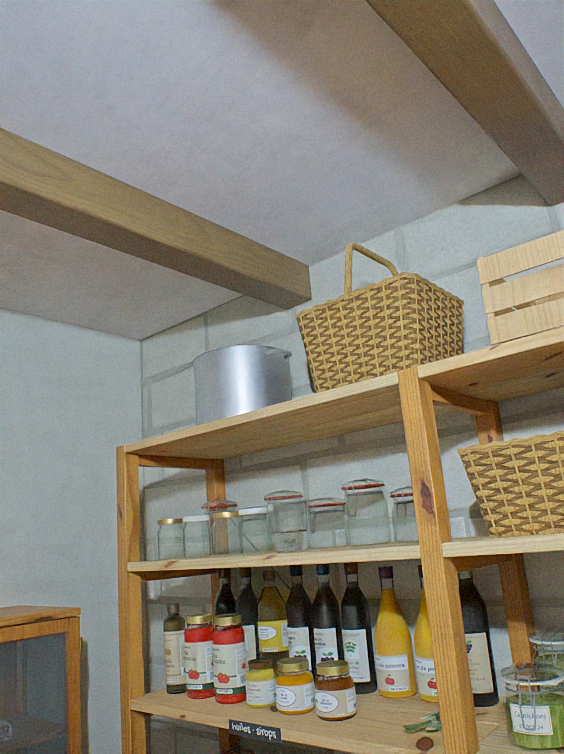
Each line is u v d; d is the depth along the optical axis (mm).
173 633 1482
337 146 1209
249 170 1265
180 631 1490
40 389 1886
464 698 919
